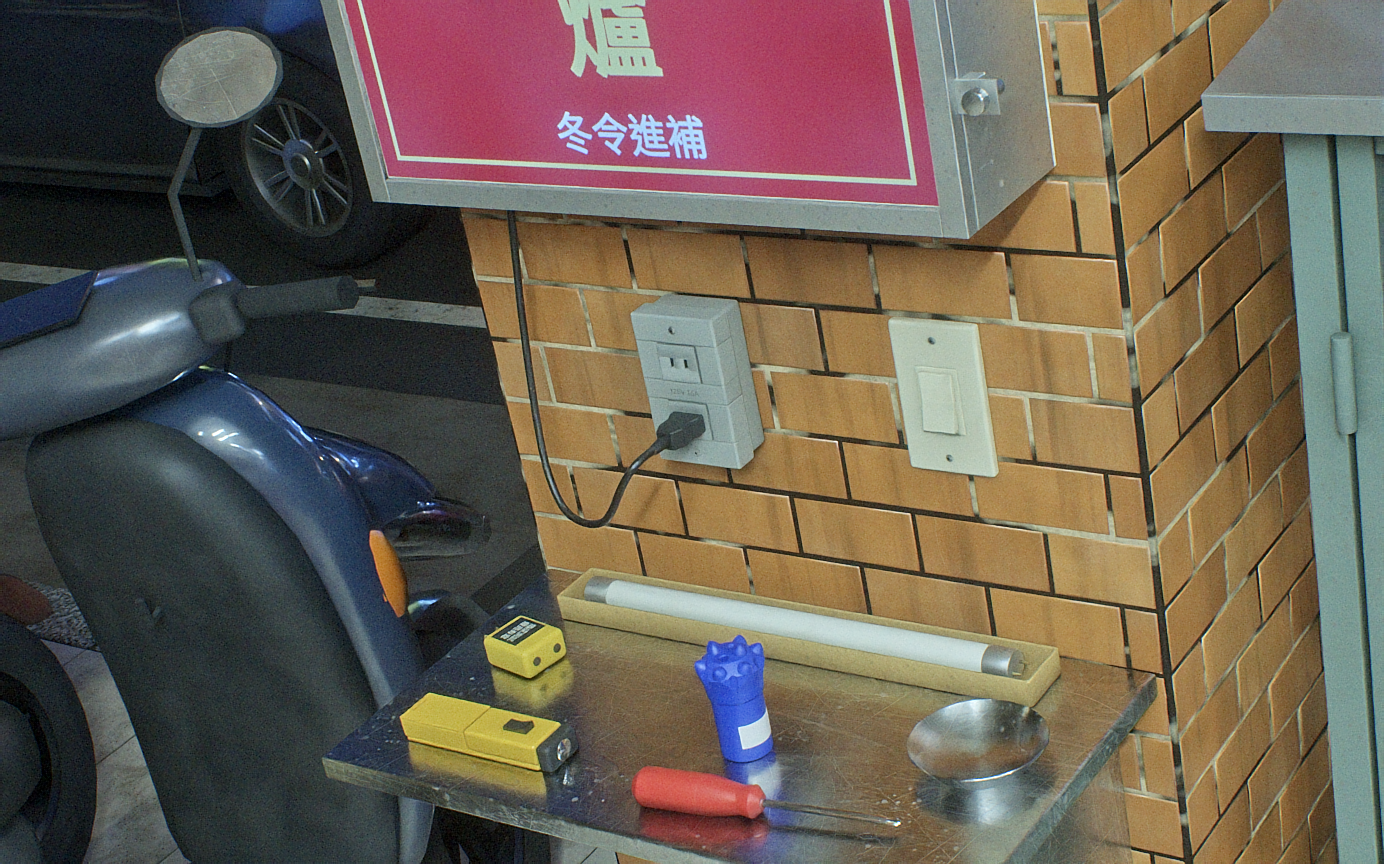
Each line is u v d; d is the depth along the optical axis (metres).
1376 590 1.624
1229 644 1.770
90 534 2.457
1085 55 1.485
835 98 1.459
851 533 1.793
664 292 1.786
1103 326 1.574
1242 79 1.467
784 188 1.515
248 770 2.599
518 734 1.733
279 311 2.223
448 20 1.612
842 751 1.672
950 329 1.635
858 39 1.429
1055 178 1.542
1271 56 1.485
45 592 4.183
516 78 1.602
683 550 1.906
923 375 1.662
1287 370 1.803
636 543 1.935
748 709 1.665
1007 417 1.655
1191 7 1.583
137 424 2.368
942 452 1.691
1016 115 1.481
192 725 2.612
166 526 2.374
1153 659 1.683
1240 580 1.774
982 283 1.613
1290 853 1.929
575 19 1.548
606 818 1.653
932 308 1.648
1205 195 1.637
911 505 1.745
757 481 1.822
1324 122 1.426
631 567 1.951
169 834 3.390
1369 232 1.500
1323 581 1.642
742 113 1.506
